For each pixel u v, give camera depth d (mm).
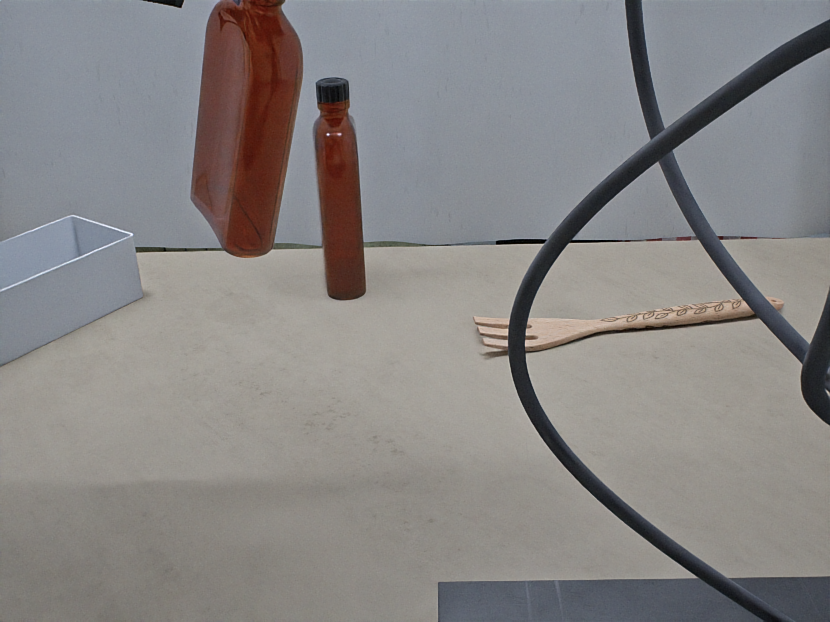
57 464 718
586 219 308
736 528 632
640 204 1041
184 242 1075
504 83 987
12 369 846
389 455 716
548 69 979
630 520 377
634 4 382
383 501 668
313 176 1033
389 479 690
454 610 512
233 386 810
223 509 665
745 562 603
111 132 1021
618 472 689
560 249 319
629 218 1049
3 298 834
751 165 1022
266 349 865
